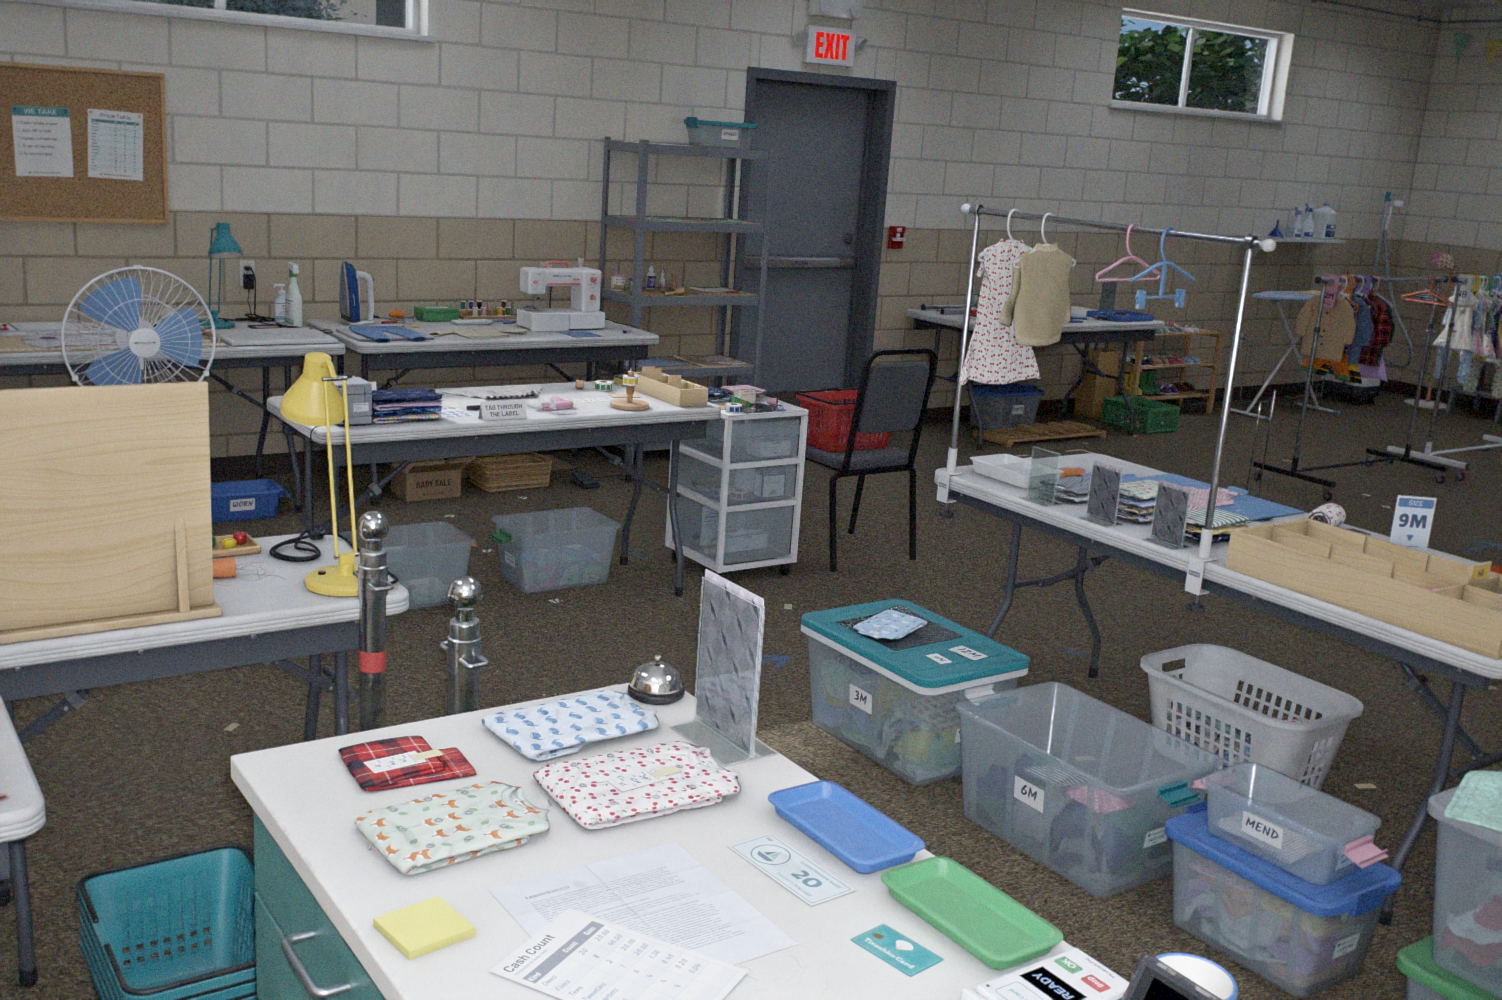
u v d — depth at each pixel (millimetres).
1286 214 10628
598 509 6558
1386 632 3248
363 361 6310
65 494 2602
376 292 6852
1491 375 11032
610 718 1974
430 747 1877
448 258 7017
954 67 8518
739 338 8297
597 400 5207
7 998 2780
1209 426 9657
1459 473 8456
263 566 3112
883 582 5768
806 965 1456
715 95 7643
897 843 1710
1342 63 10573
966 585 5803
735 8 7584
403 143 6753
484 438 4769
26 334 5668
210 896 2720
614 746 1935
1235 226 10328
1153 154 9663
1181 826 3293
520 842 1651
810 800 1808
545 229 7270
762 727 4285
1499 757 3473
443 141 6860
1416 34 10998
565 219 7322
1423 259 11404
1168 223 9915
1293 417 10228
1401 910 3475
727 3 7551
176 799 3606
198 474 2728
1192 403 10521
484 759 1870
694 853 1665
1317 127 10590
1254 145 10234
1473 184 11025
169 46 6086
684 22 7434
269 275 6549
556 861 1626
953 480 4396
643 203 7097
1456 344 8499
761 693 4543
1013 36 8718
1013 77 8797
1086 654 5100
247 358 5862
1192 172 9929
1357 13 10534
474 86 6882
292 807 1708
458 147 6909
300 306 6380
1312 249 10906
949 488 4417
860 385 5670
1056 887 3471
